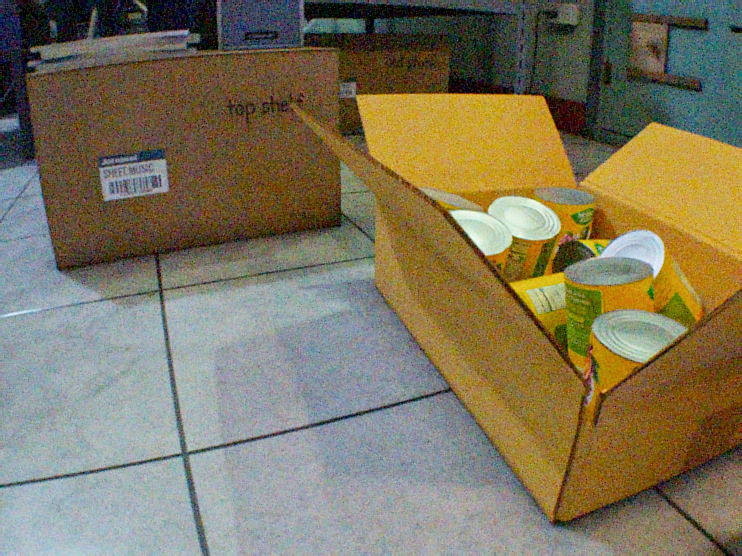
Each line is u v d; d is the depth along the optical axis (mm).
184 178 723
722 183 544
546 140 710
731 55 883
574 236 636
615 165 677
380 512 348
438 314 481
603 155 1452
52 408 425
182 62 660
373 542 324
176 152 704
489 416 407
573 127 1750
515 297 251
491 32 2071
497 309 377
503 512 347
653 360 251
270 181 780
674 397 313
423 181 640
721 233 500
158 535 317
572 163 1330
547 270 661
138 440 400
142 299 619
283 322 579
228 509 344
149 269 698
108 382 467
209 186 743
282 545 319
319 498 358
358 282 672
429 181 642
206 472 375
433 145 659
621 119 1555
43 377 465
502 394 384
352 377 490
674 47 1309
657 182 608
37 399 434
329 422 435
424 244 492
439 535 330
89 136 643
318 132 496
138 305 605
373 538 327
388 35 1593
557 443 321
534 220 548
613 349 333
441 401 460
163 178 708
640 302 404
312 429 424
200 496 353
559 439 318
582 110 1694
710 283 507
